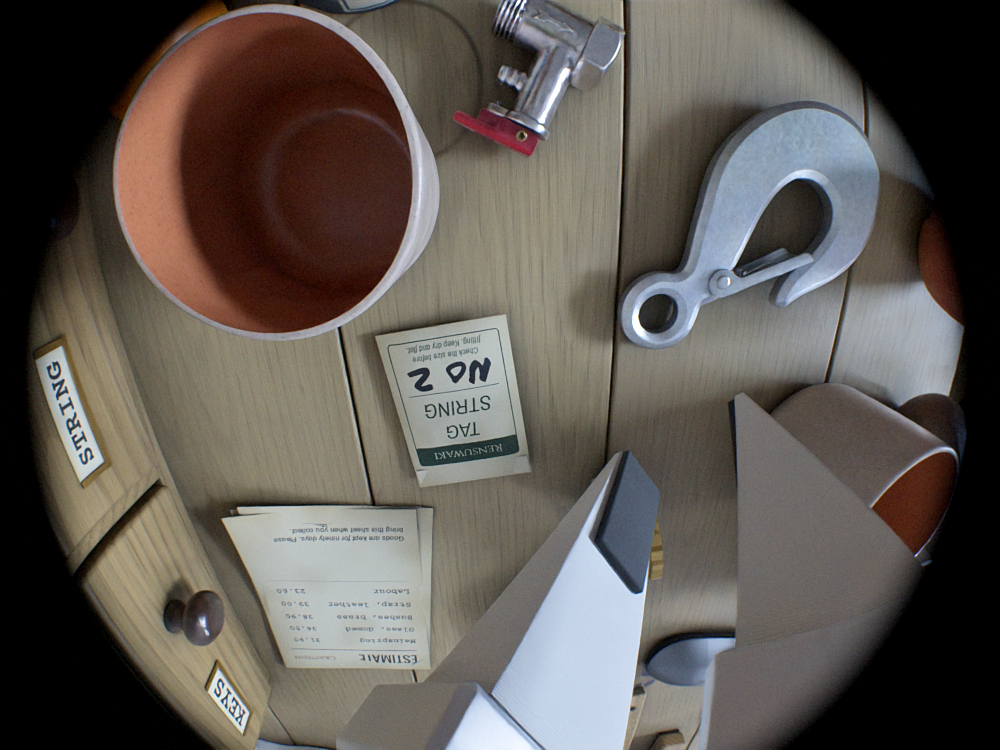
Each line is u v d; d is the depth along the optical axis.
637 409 0.212
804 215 0.180
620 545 0.076
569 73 0.140
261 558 0.226
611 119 0.161
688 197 0.174
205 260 0.119
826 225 0.170
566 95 0.156
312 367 0.190
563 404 0.208
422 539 0.232
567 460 0.221
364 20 0.140
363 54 0.082
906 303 0.202
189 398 0.191
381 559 0.235
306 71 0.123
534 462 0.220
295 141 0.154
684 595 0.271
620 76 0.155
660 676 0.283
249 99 0.124
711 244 0.169
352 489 0.217
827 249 0.170
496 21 0.131
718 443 0.225
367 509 0.220
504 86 0.154
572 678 0.055
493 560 0.244
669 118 0.162
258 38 0.091
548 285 0.185
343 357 0.191
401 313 0.184
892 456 0.149
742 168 0.157
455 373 0.188
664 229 0.179
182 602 0.187
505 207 0.171
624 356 0.200
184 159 0.112
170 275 0.101
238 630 0.239
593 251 0.181
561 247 0.179
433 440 0.201
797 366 0.211
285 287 0.149
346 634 0.258
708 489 0.237
